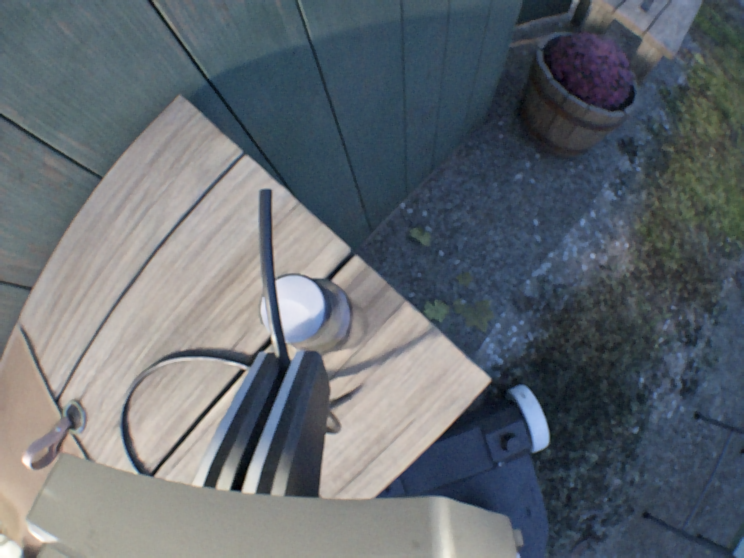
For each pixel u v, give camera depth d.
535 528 0.769
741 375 0.906
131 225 0.246
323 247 0.227
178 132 0.257
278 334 0.102
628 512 0.880
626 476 0.909
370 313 0.217
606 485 0.910
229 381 0.219
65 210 0.244
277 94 0.375
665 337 0.962
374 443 0.203
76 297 0.240
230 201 0.240
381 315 0.217
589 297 1.027
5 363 0.236
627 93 0.789
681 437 0.905
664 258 1.007
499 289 1.062
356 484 0.199
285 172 0.513
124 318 0.232
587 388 0.962
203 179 0.245
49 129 0.179
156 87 0.244
